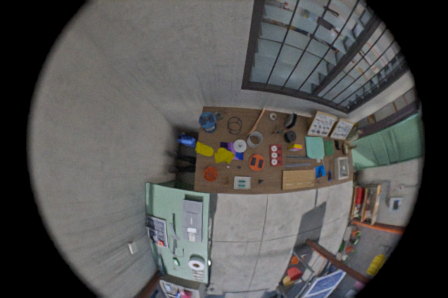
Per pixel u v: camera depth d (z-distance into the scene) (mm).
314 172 772
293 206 1459
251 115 893
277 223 1404
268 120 882
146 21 199
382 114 697
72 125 186
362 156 1211
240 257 1260
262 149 828
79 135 241
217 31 320
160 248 697
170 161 1420
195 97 838
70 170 168
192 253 705
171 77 600
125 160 636
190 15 231
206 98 852
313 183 733
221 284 1048
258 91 722
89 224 190
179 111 1072
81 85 187
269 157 813
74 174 192
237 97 819
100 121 389
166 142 1299
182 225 742
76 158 219
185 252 705
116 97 486
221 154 818
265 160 809
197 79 637
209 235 1382
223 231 1400
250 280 1069
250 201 1510
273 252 1255
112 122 492
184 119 1268
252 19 250
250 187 751
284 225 1386
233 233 1389
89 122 305
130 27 190
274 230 1374
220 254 1284
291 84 695
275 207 1473
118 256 272
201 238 716
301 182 741
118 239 366
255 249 1296
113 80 415
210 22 275
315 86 593
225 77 618
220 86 705
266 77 705
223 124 877
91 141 331
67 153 158
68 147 166
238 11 221
